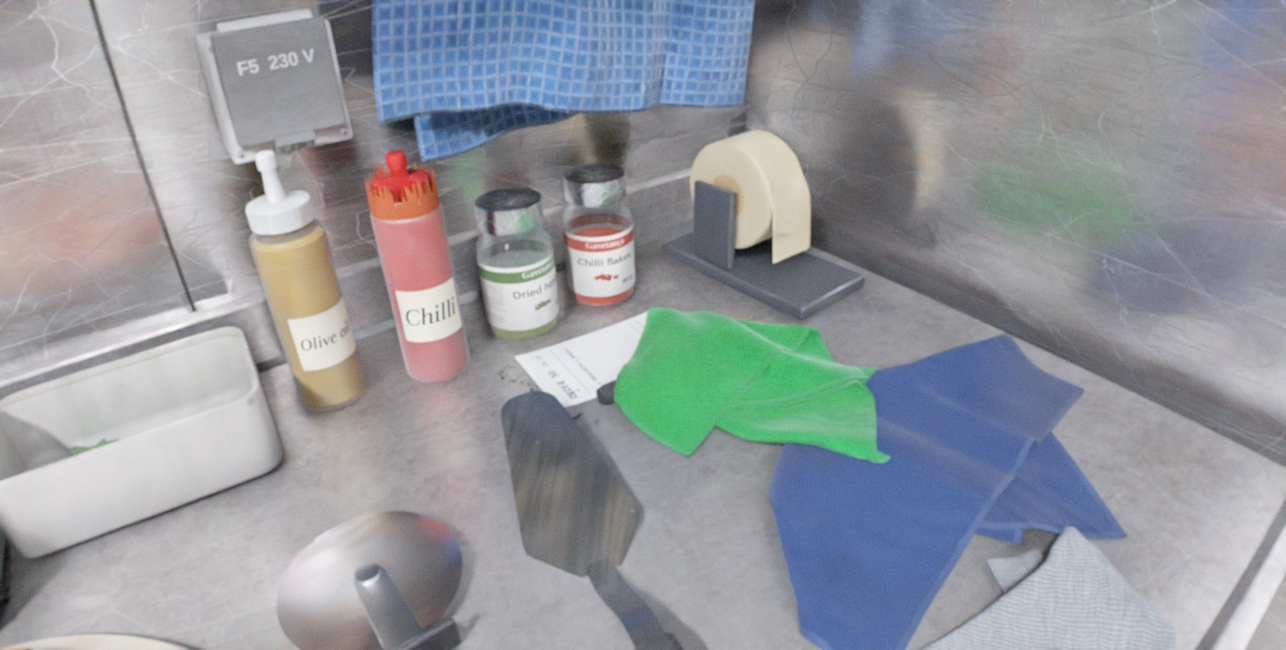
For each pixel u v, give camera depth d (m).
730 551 0.391
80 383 0.458
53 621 0.355
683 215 0.773
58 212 0.456
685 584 0.373
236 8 0.473
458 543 0.404
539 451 0.441
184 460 0.418
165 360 0.485
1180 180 0.448
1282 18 0.364
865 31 0.625
